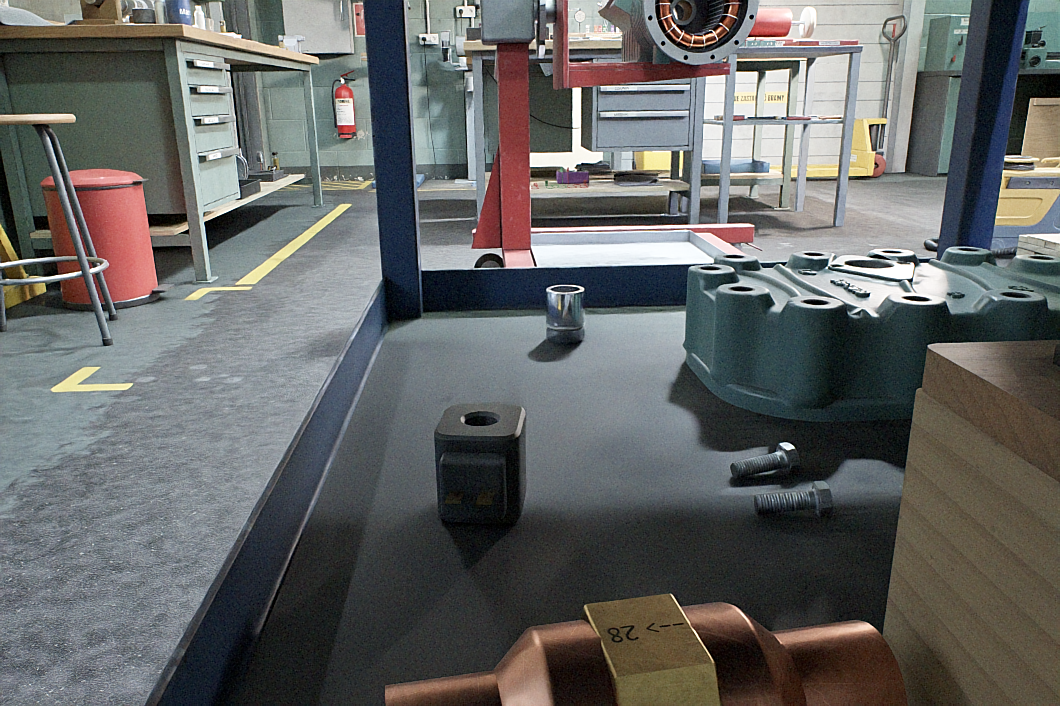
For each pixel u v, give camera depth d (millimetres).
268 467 1515
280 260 3484
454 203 5295
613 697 181
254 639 272
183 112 2891
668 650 189
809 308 425
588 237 2884
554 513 351
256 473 1492
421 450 415
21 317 2612
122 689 947
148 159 2977
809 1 6506
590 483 377
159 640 1032
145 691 943
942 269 544
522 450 346
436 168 6848
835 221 4160
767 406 452
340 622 279
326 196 5786
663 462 398
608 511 352
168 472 1501
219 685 239
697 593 293
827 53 3987
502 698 188
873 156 6288
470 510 328
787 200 4801
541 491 370
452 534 335
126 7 3008
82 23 2813
